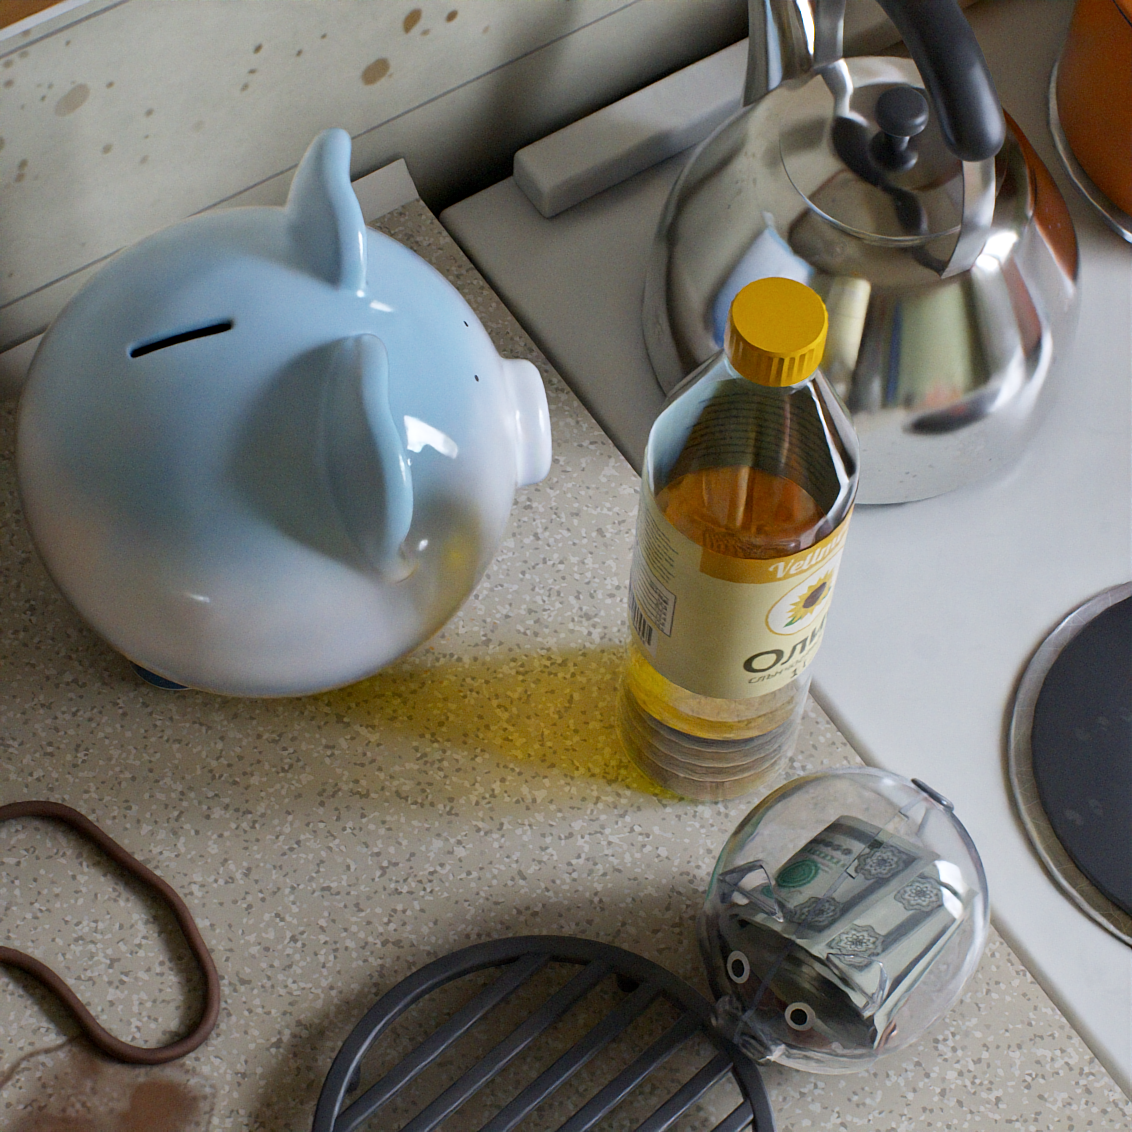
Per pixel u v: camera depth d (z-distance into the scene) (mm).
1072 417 1335
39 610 1237
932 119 1234
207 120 1253
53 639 1230
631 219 1382
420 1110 1130
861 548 1293
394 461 1058
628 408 1326
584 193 1378
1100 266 1381
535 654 1237
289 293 1107
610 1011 1155
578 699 1227
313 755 1207
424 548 1113
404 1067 1120
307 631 1108
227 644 1110
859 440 1255
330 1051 1141
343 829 1191
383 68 1297
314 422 1087
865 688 1257
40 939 1159
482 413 1133
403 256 1153
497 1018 1151
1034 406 1285
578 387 1332
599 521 1273
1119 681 1255
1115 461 1324
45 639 1230
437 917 1172
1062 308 1270
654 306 1302
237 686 1137
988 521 1304
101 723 1210
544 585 1255
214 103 1247
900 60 1259
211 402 1086
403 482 1060
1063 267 1269
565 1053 1126
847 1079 1145
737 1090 1140
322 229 1112
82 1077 1130
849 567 1288
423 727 1216
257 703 1219
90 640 1230
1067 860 1213
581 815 1199
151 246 1141
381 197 1353
